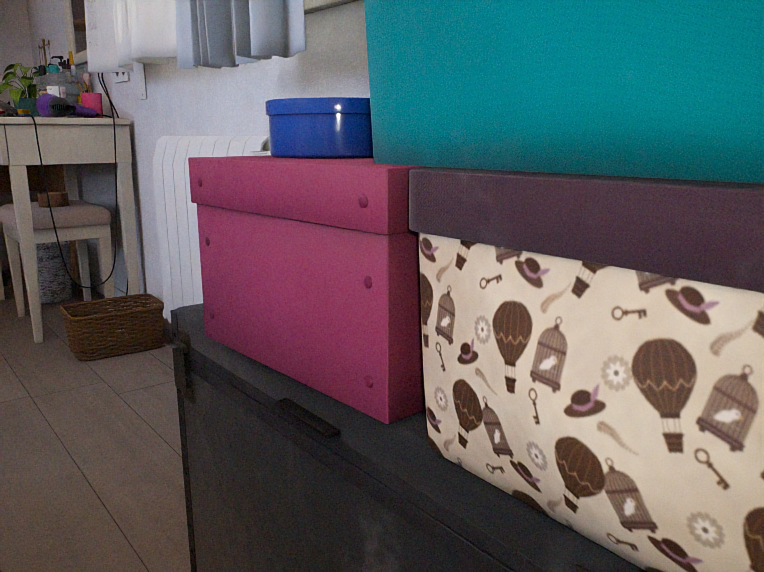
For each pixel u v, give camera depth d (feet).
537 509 1.414
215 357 2.760
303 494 2.306
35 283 7.310
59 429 5.267
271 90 5.064
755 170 1.106
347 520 2.092
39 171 11.297
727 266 1.009
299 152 2.330
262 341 2.304
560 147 1.389
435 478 1.707
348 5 4.160
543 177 1.283
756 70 1.074
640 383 1.123
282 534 2.490
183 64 4.326
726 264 1.010
